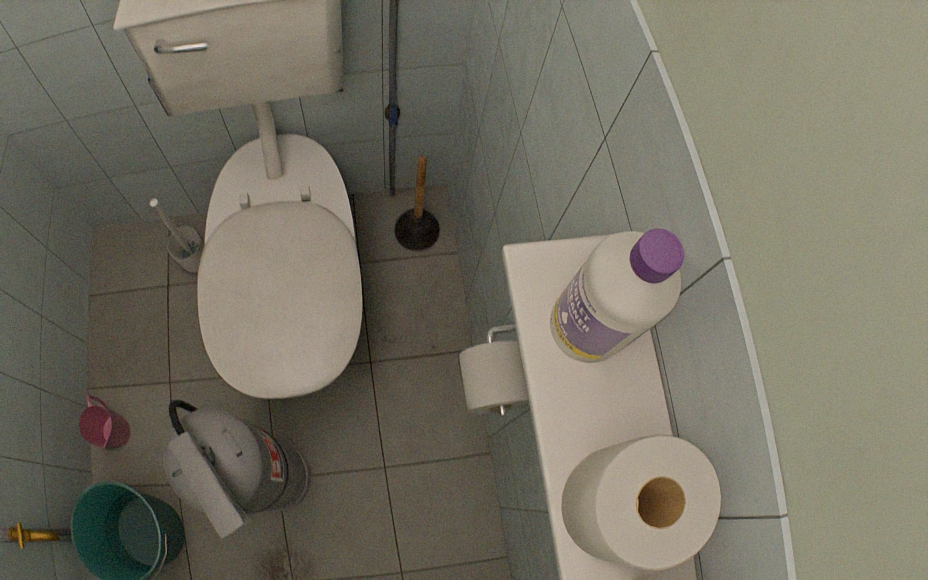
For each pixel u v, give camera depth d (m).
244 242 1.354
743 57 0.392
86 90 1.173
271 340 1.287
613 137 0.630
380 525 1.594
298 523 1.568
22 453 1.158
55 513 1.249
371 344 1.762
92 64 1.103
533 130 0.923
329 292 1.338
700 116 0.468
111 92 1.209
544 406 0.554
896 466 0.279
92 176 1.502
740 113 0.411
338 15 1.012
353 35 1.239
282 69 1.106
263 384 1.257
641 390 0.568
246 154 1.484
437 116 1.594
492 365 1.004
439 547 1.590
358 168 1.778
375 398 1.712
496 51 1.087
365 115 1.533
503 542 1.613
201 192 1.727
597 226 0.712
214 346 1.271
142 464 1.559
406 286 1.832
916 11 0.225
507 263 0.598
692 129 0.484
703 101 0.459
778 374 0.402
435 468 1.664
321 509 1.589
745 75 0.395
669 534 0.428
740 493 0.443
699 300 0.494
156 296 1.731
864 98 0.282
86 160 1.424
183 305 1.733
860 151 0.294
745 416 0.434
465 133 1.513
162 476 1.557
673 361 0.553
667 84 0.501
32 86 1.094
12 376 1.178
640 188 0.583
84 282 1.680
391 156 1.701
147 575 1.224
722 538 0.471
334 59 1.115
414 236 1.820
